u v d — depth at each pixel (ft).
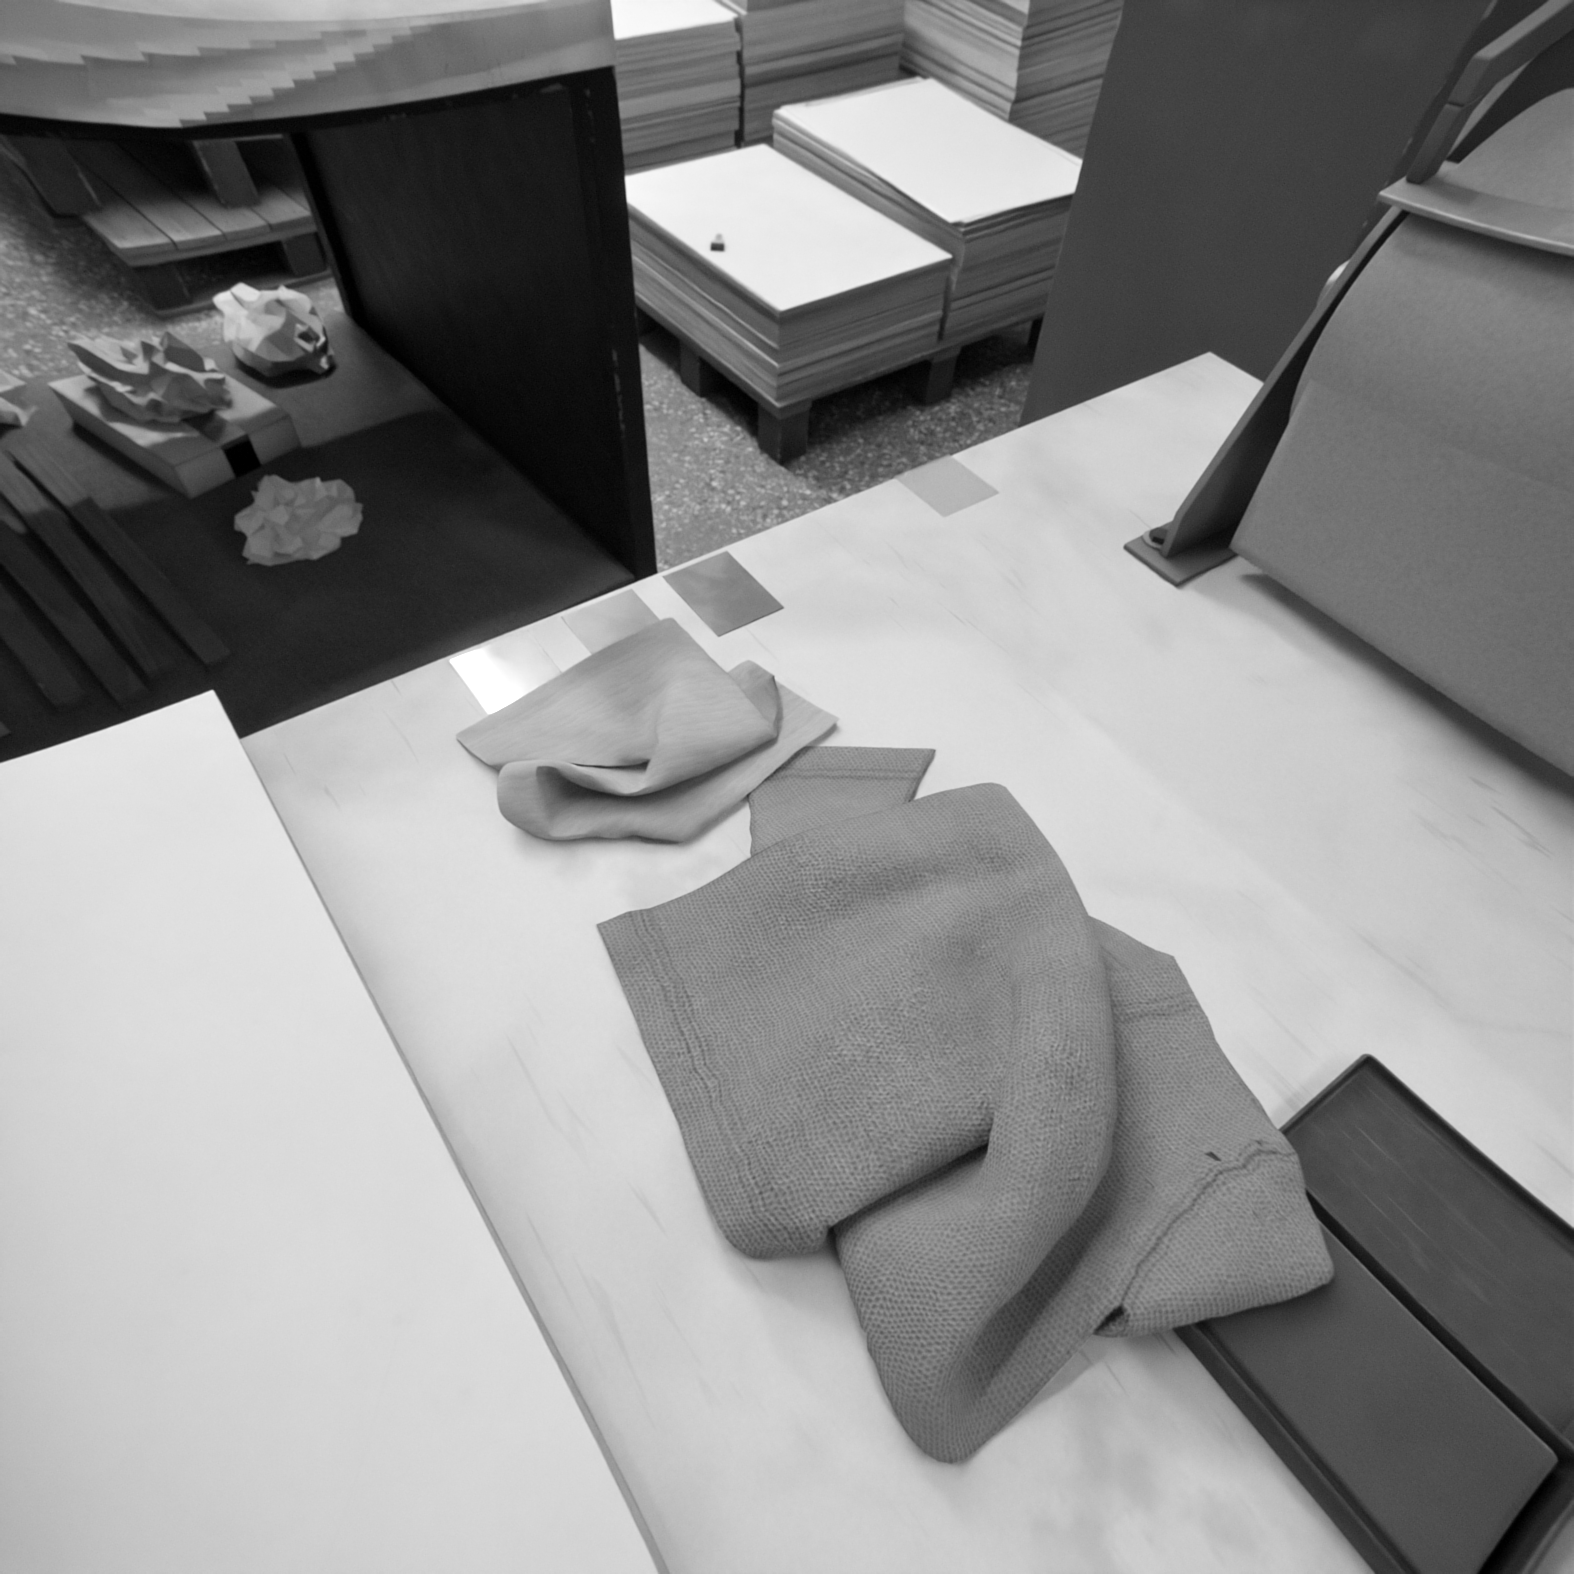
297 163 5.962
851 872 1.429
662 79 7.576
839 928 1.410
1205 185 4.088
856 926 1.407
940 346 7.480
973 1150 1.225
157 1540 0.888
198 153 7.847
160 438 5.352
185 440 5.359
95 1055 1.126
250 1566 0.876
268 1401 0.937
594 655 1.766
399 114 3.225
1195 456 2.260
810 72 8.233
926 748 1.675
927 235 7.205
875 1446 1.076
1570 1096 1.366
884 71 8.608
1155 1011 1.398
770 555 1.976
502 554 5.232
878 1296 1.090
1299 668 1.853
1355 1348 1.119
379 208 5.582
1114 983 1.415
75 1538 0.893
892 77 8.688
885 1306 1.081
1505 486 1.536
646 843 1.540
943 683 1.784
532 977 1.392
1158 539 2.022
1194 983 1.439
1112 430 2.307
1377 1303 1.148
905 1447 1.077
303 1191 1.048
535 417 5.365
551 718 1.676
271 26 2.958
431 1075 1.300
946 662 1.817
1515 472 1.521
